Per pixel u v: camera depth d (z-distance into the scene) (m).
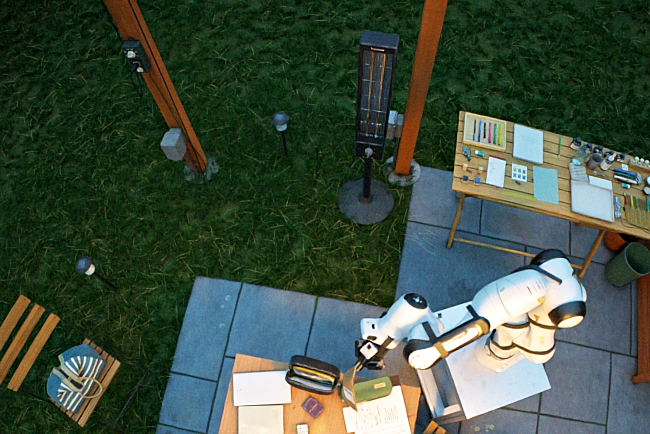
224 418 1.681
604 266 2.610
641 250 2.394
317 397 1.698
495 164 1.966
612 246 2.587
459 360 1.726
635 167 1.979
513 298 1.054
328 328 2.522
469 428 2.397
